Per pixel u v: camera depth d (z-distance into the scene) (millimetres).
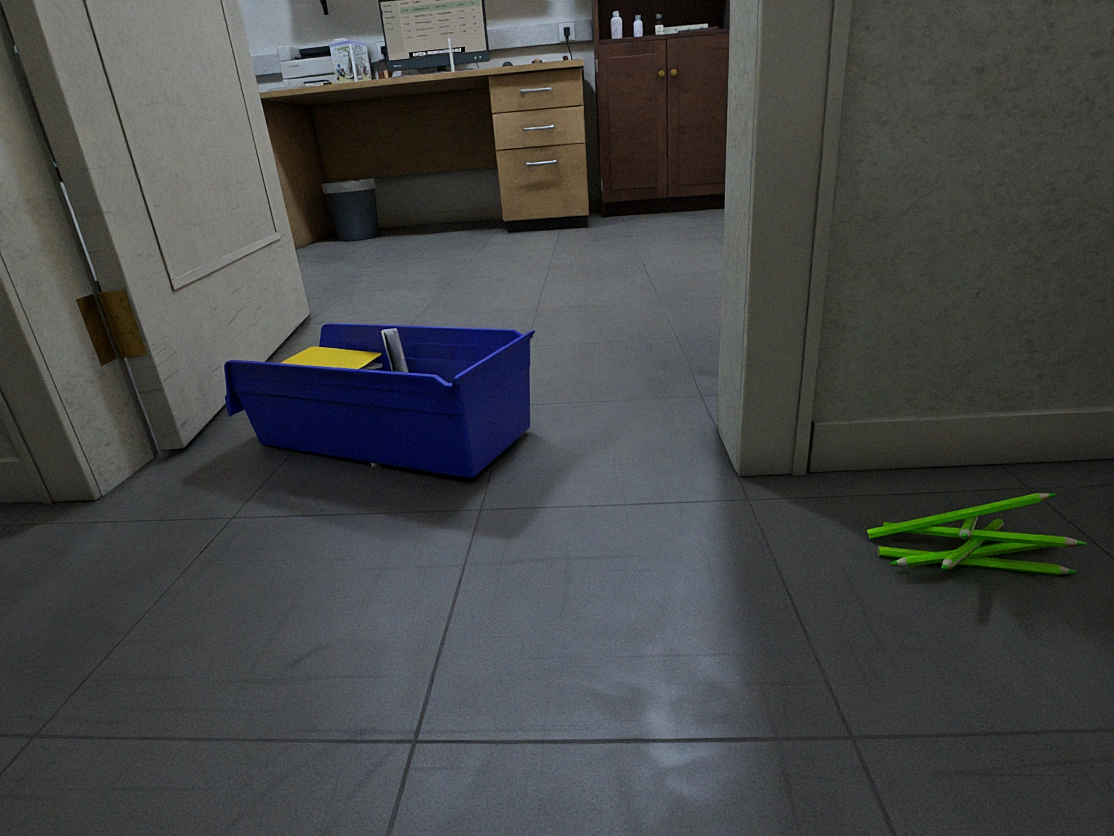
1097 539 627
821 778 424
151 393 957
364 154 3557
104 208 852
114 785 459
